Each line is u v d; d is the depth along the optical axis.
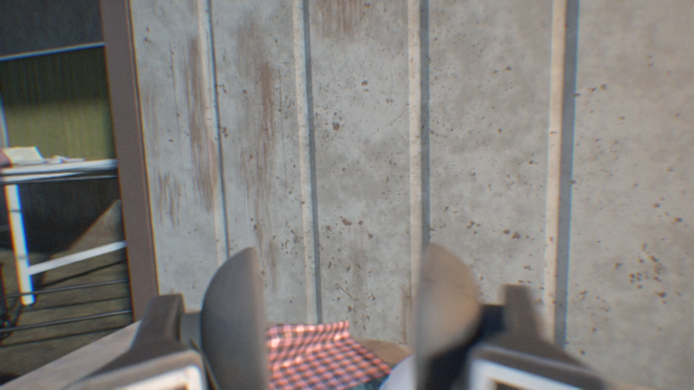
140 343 0.079
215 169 1.067
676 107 0.688
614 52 0.709
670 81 0.686
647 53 0.692
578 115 0.742
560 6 0.734
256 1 0.952
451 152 0.834
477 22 0.783
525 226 0.802
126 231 1.207
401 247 0.902
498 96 0.787
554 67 0.748
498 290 0.838
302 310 1.023
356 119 0.900
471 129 0.814
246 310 0.091
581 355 0.796
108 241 3.790
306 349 0.462
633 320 0.755
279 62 0.951
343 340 0.494
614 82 0.715
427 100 0.839
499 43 0.774
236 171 1.039
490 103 0.794
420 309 0.090
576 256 0.775
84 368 0.457
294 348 0.442
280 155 0.985
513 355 0.073
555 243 0.793
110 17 1.115
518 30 0.759
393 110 0.866
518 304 0.091
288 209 0.997
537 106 0.765
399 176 0.881
